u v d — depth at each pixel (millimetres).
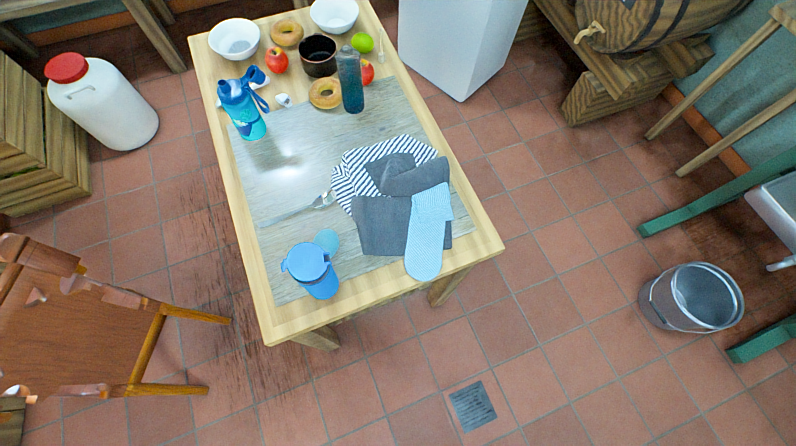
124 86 1674
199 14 2287
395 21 2287
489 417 1406
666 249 1699
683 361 1502
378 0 2364
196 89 2043
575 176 1851
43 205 1713
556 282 1628
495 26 1624
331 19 1130
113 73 1629
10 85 1500
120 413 1396
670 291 1391
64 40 2179
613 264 1666
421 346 1510
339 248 833
